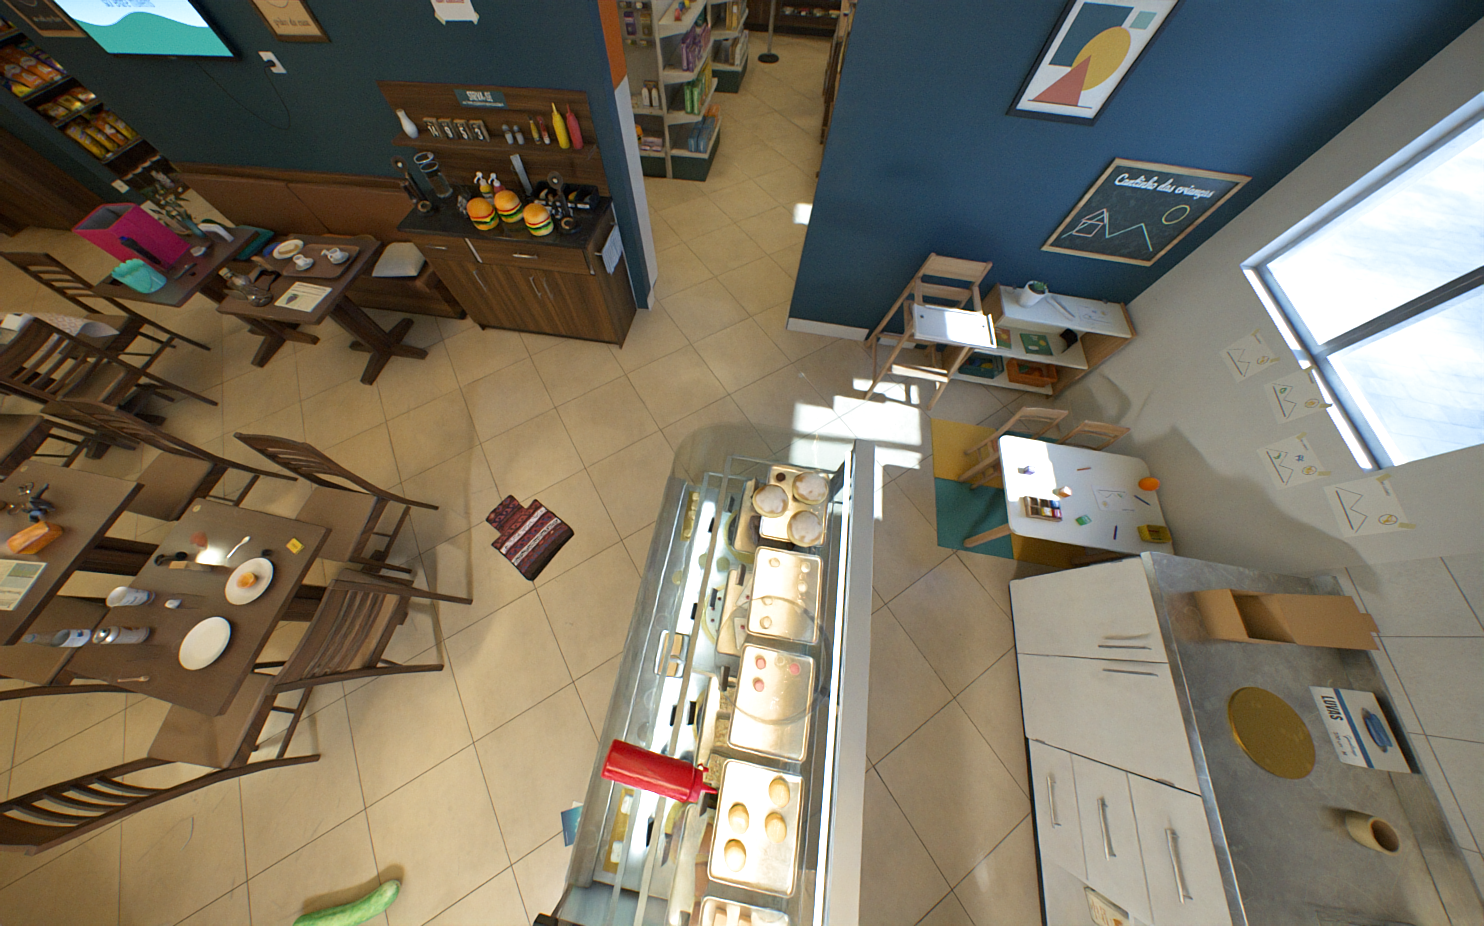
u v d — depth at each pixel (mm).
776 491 893
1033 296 2144
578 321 2720
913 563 2261
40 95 3240
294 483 2490
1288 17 1214
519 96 1877
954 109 1632
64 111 3202
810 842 1714
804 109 4624
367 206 2545
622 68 1968
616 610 2157
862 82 1613
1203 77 1382
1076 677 1595
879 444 2601
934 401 2629
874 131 1765
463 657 2049
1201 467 1749
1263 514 1497
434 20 1665
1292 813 1048
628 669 1382
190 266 2311
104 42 1884
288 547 1546
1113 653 1458
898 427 2657
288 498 2444
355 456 2576
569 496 2448
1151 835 1210
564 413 2713
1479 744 958
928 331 2048
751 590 1120
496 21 1637
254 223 2861
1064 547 2288
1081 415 2494
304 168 2466
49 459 2576
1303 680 1195
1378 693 1130
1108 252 2019
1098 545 1792
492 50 1735
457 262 2399
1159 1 1244
